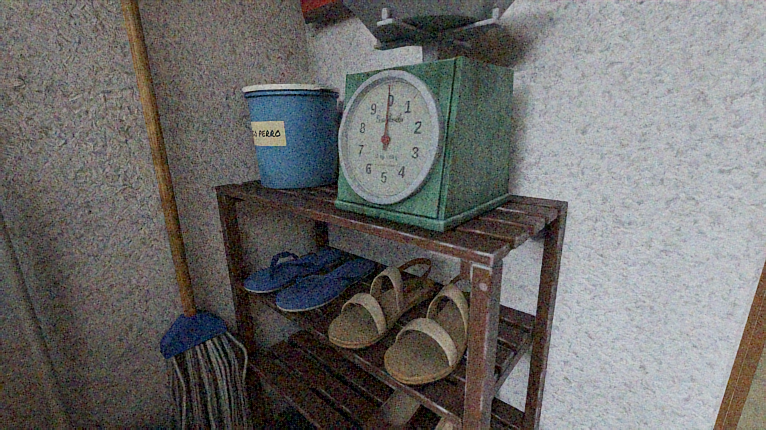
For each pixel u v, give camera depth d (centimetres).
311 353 83.1
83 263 58.1
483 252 32.3
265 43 76.0
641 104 43.7
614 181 47.5
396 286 58.0
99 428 63.8
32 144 51.3
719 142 39.7
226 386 75.4
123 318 63.9
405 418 62.6
